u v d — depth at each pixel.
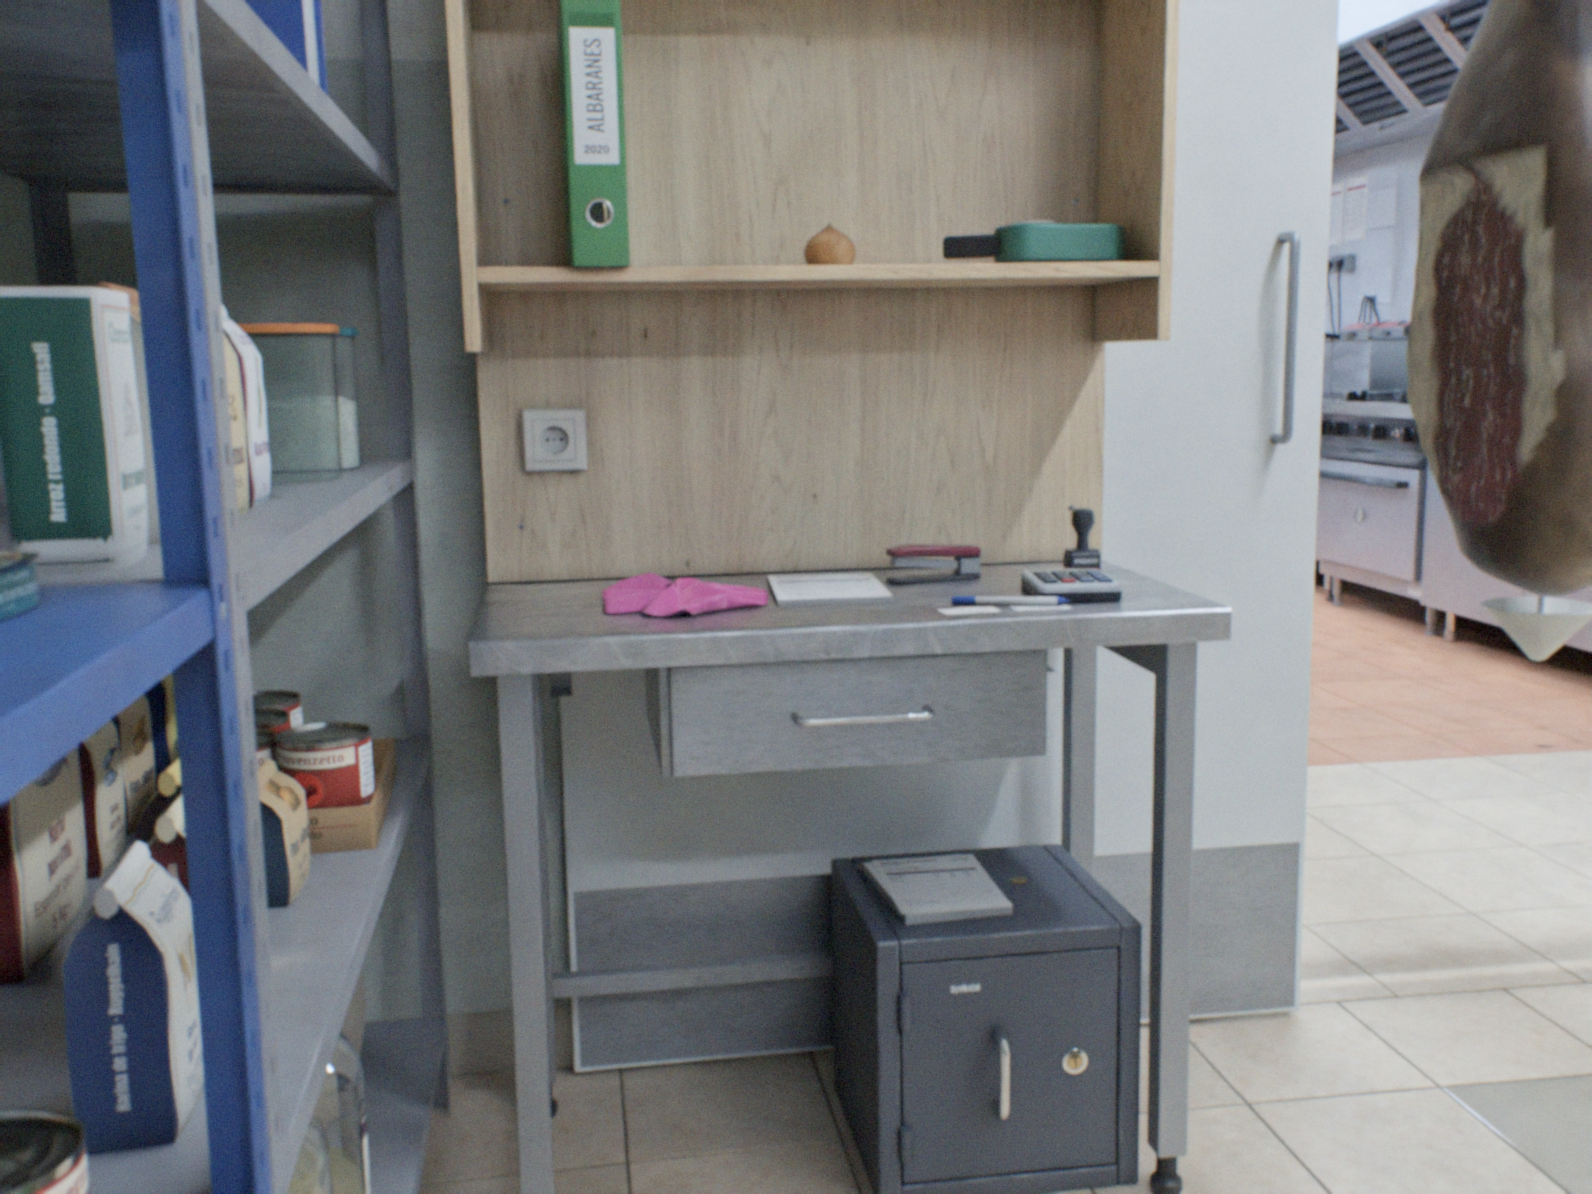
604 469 2.101
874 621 1.754
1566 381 1.171
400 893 2.264
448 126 2.107
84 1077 1.016
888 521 2.175
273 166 1.779
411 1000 2.292
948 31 2.081
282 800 1.494
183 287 0.878
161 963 1.016
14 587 0.776
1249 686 2.370
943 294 2.137
